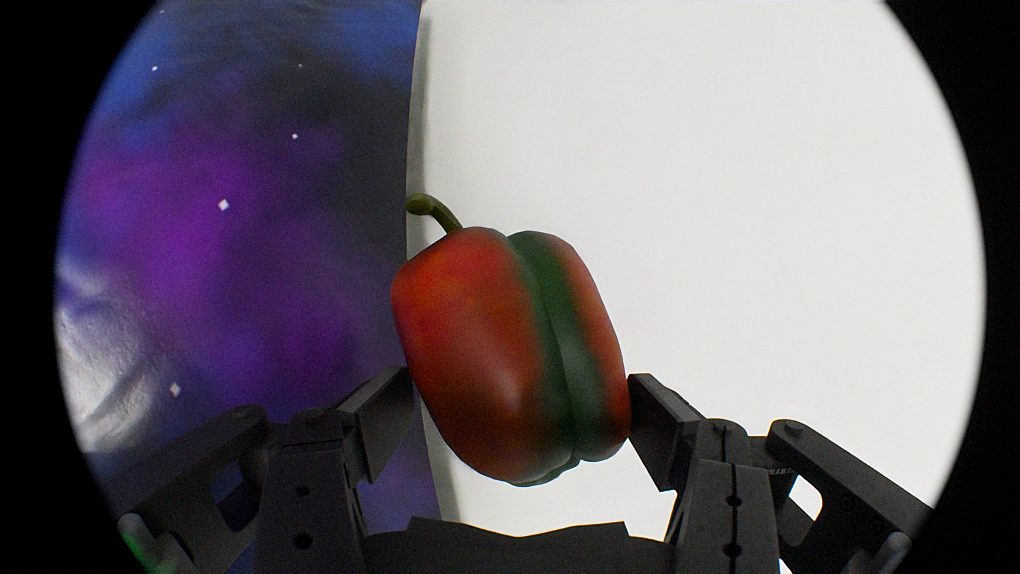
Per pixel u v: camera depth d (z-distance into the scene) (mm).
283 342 145
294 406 141
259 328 135
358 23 211
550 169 241
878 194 86
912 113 56
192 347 100
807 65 103
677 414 64
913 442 59
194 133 104
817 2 81
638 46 185
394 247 220
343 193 192
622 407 79
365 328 190
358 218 199
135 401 65
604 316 89
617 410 78
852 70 81
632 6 185
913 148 62
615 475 189
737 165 146
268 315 140
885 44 54
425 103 399
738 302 148
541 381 72
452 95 351
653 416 74
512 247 93
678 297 172
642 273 189
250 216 137
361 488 156
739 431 51
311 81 174
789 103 118
